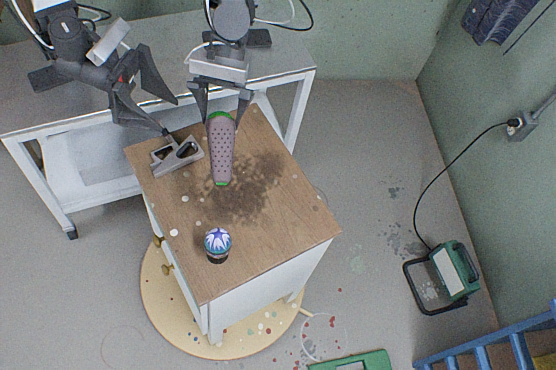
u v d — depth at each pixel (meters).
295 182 1.009
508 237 1.515
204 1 0.681
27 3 1.525
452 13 1.806
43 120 1.031
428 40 1.931
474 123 1.693
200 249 0.896
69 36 0.672
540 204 1.356
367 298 1.560
